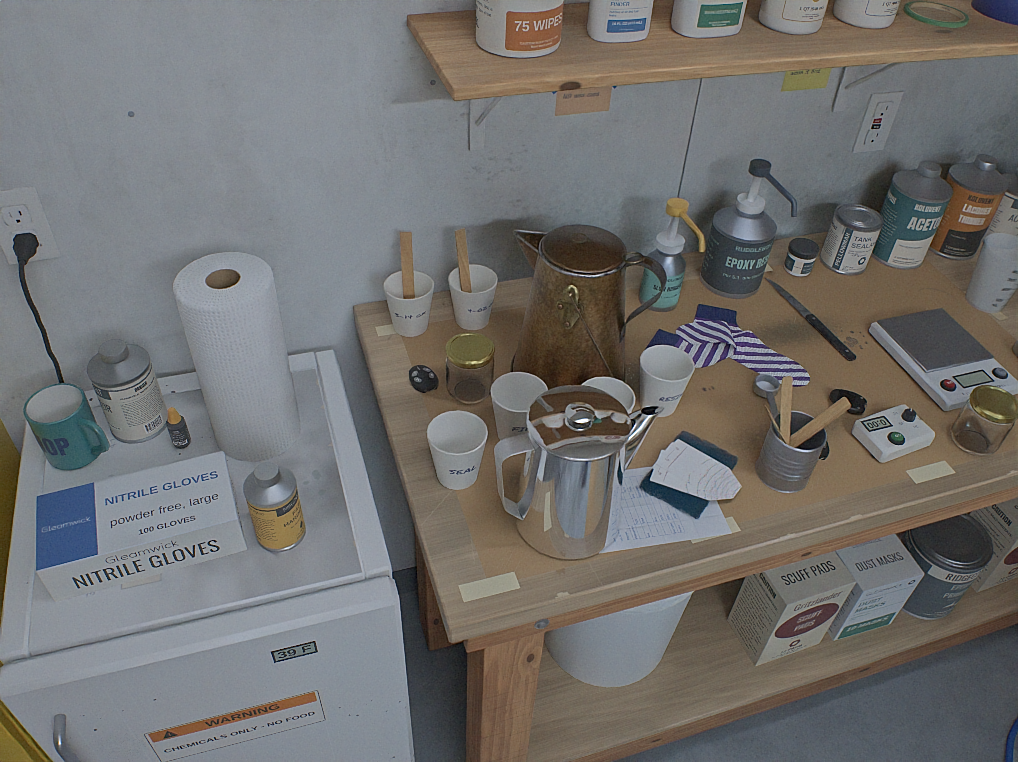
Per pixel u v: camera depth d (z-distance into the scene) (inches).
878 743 69.94
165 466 42.94
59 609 39.51
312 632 40.48
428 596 68.51
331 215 49.54
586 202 54.78
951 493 44.46
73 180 43.20
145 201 45.27
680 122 52.80
